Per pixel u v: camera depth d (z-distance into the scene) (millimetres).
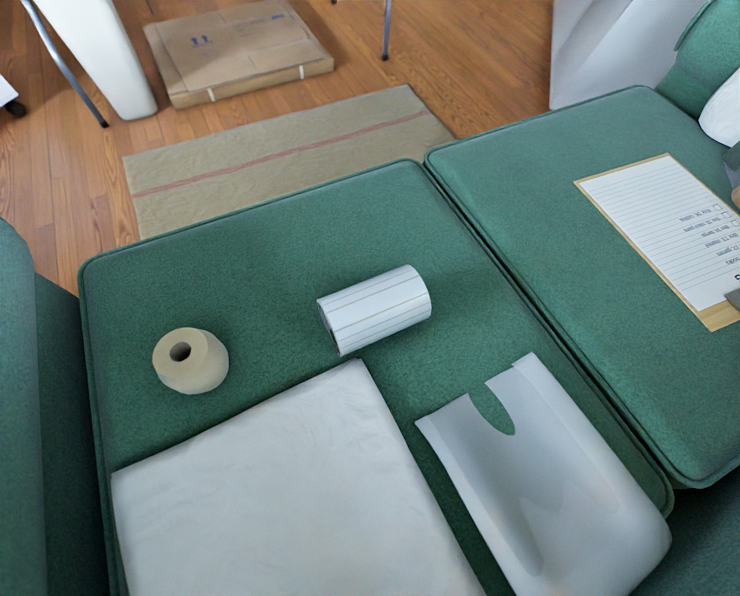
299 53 1457
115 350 443
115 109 1290
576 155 641
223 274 500
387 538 342
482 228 566
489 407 421
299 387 411
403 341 458
